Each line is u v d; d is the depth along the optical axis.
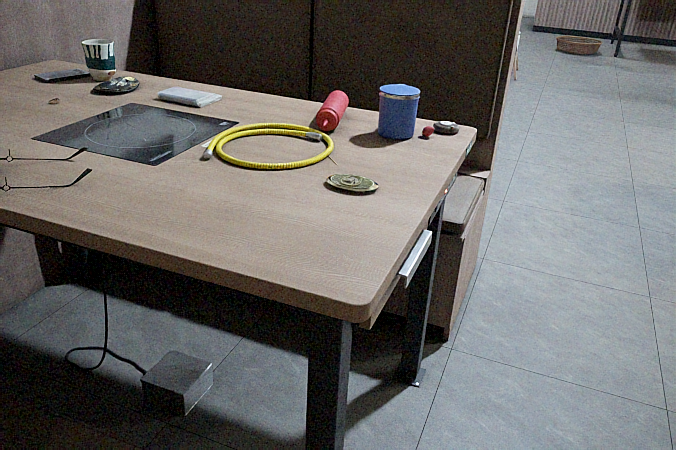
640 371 1.725
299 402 1.545
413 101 1.221
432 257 1.446
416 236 0.908
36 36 1.719
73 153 1.093
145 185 0.981
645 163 3.343
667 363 1.764
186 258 0.779
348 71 1.920
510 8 1.671
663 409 1.590
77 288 1.958
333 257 0.801
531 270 2.213
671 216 2.713
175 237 0.828
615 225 2.598
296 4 1.899
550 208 2.725
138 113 1.331
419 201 0.979
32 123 1.233
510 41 1.740
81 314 1.833
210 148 1.118
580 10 7.364
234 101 1.457
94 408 1.490
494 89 1.780
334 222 0.895
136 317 1.834
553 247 2.385
